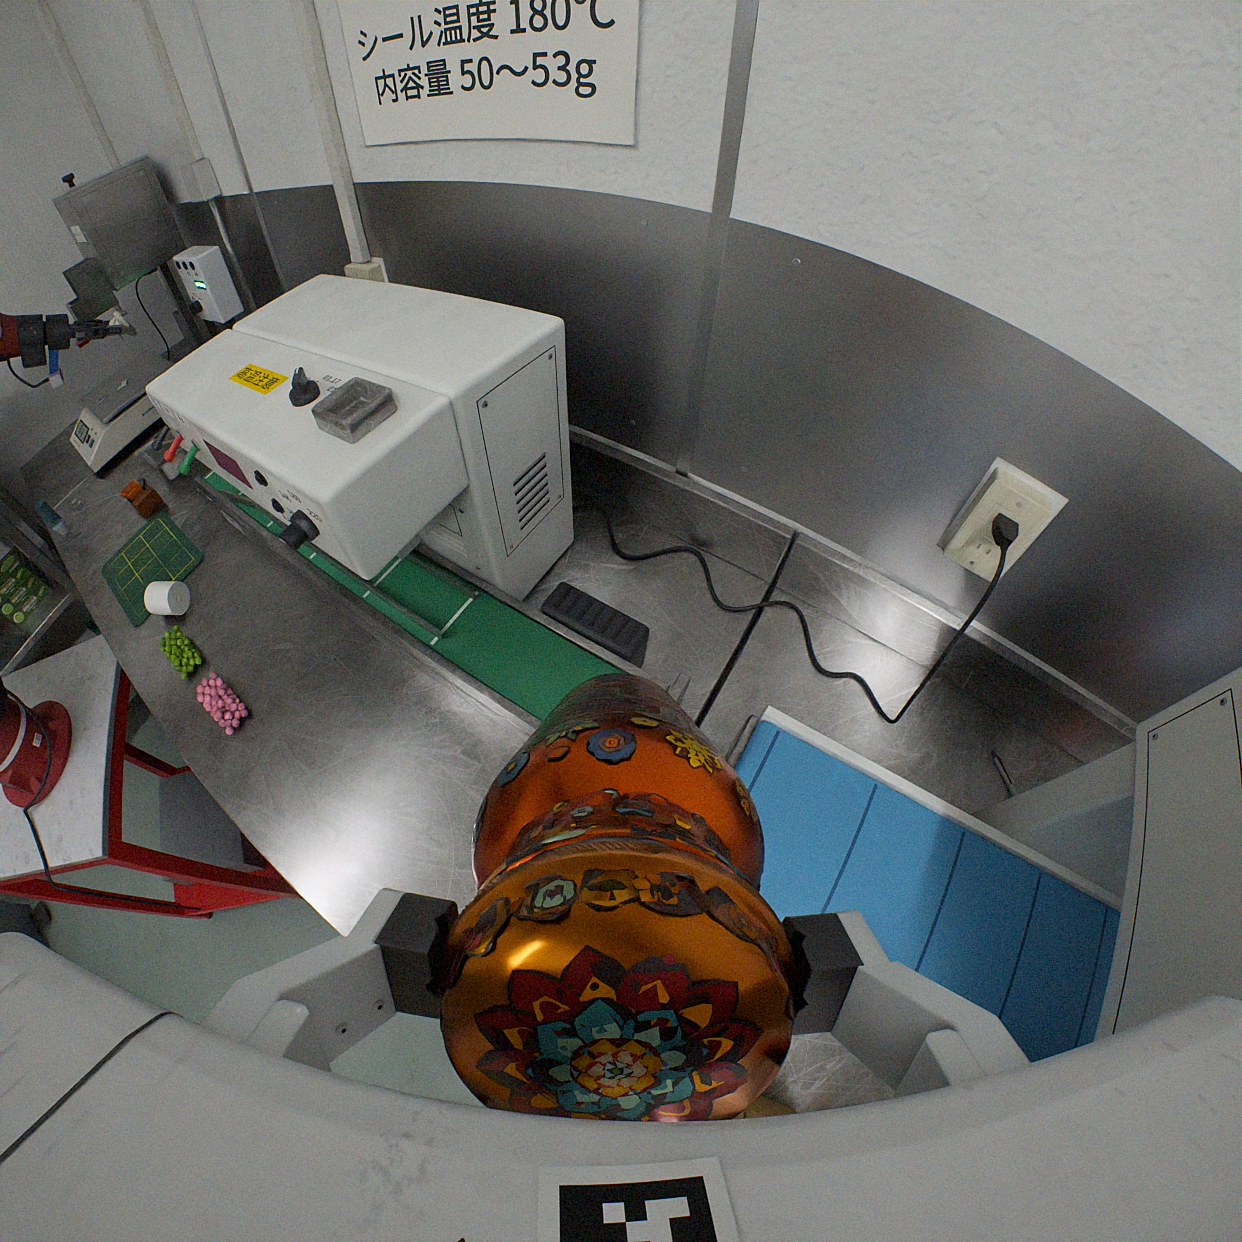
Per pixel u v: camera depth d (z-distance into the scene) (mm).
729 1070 58
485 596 605
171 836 1014
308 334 459
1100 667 472
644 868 71
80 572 721
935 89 216
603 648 566
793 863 435
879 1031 62
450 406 388
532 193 458
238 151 563
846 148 286
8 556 900
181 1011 956
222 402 398
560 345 470
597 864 72
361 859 509
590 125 365
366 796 548
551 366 476
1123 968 194
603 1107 58
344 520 348
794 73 257
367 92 409
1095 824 336
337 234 637
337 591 602
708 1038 58
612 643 561
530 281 560
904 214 303
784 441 553
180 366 452
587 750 121
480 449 451
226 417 383
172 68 451
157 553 737
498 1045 59
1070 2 128
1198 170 148
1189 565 325
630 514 773
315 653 644
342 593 601
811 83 257
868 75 232
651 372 582
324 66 391
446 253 582
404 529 414
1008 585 496
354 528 361
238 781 545
